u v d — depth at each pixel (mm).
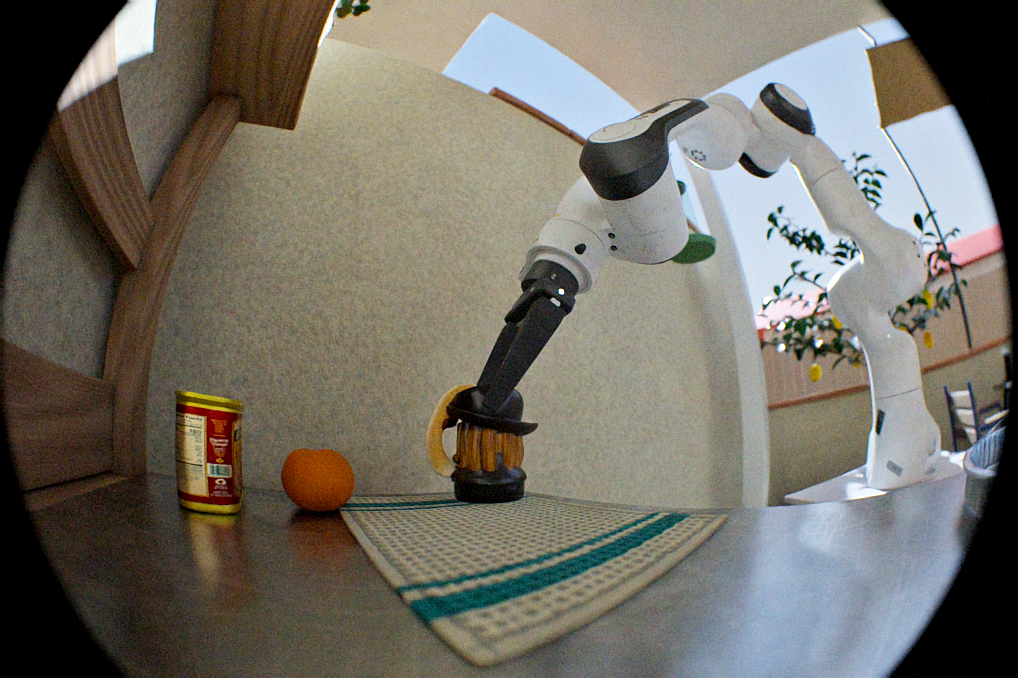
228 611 61
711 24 844
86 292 121
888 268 257
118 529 66
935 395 651
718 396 1215
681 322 1109
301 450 236
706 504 1023
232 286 382
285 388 408
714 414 1160
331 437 433
